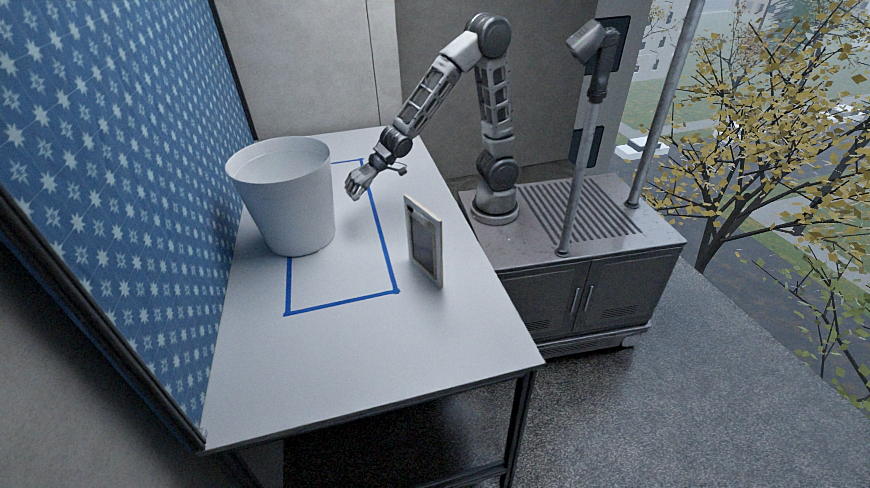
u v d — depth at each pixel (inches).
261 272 46.40
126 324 25.31
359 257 47.97
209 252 41.42
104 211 25.21
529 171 123.89
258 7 63.10
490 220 61.52
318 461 59.37
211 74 53.98
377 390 34.43
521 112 114.77
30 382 19.22
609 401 65.34
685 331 75.67
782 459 57.80
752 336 74.37
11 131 19.19
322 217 46.68
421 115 47.81
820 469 56.65
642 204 65.46
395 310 41.36
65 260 21.13
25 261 18.67
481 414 64.24
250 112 71.88
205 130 47.28
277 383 35.22
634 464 57.84
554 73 110.39
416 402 35.21
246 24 64.00
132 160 29.69
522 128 117.97
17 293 19.47
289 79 70.39
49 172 21.16
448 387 34.46
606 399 65.62
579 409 64.43
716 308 79.77
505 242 58.90
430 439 61.40
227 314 41.58
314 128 76.59
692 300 81.56
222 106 56.42
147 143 32.49
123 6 32.75
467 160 119.42
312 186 43.09
